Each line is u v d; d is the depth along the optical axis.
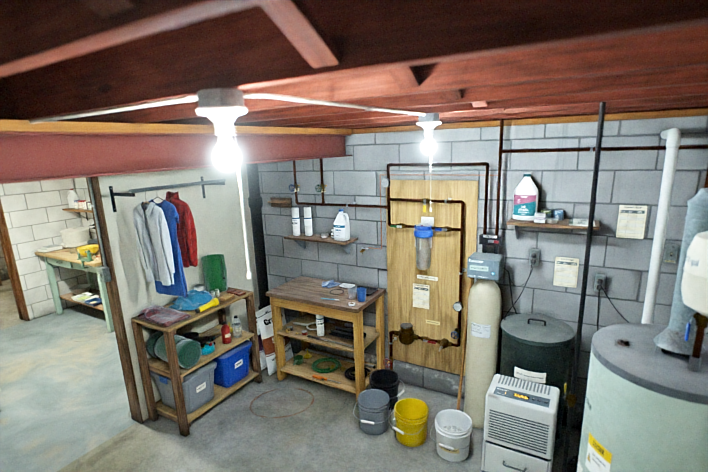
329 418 3.171
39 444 2.994
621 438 1.504
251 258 4.085
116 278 2.912
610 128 2.436
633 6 0.535
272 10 0.657
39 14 0.519
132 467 2.739
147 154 1.886
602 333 1.729
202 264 3.464
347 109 1.674
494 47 0.628
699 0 0.502
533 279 2.859
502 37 0.620
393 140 3.148
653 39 0.838
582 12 0.563
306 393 3.509
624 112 2.511
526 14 0.597
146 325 2.937
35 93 1.334
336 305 3.158
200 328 3.608
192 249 2.960
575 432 2.902
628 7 0.537
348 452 2.807
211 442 2.952
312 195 3.649
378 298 3.435
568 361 2.598
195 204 3.445
